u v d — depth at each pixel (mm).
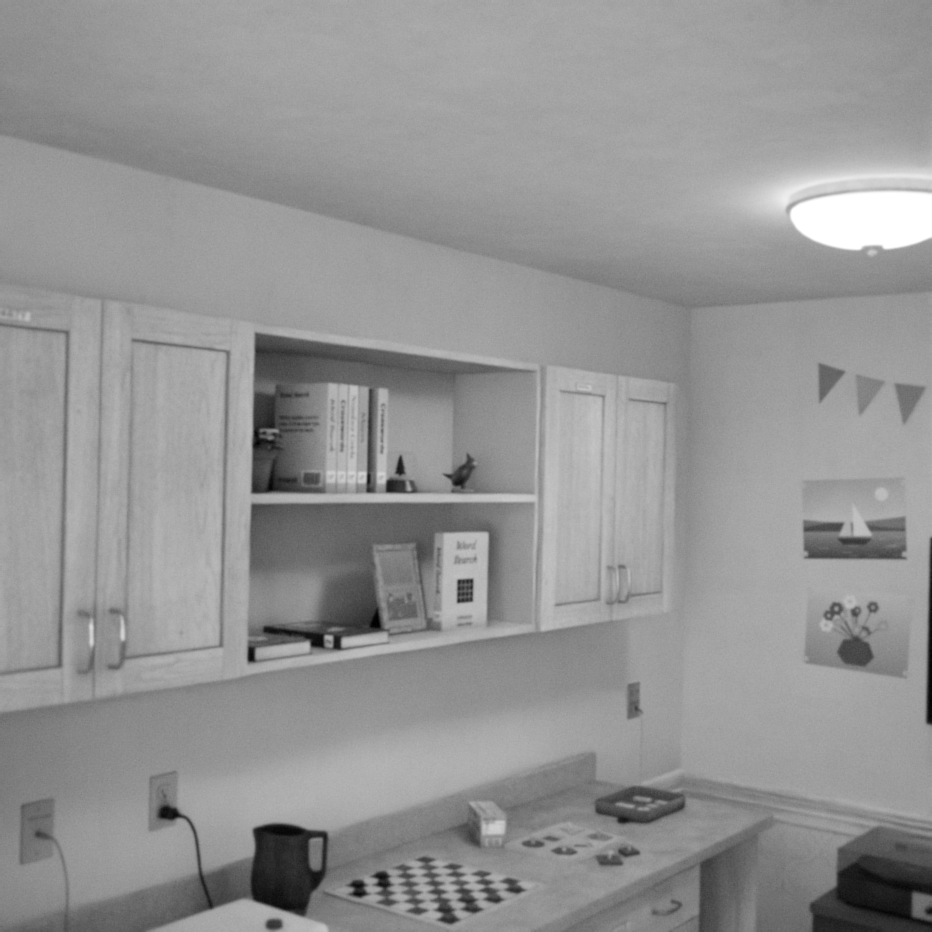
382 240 3166
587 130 2206
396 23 1701
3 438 2012
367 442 2844
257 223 2832
